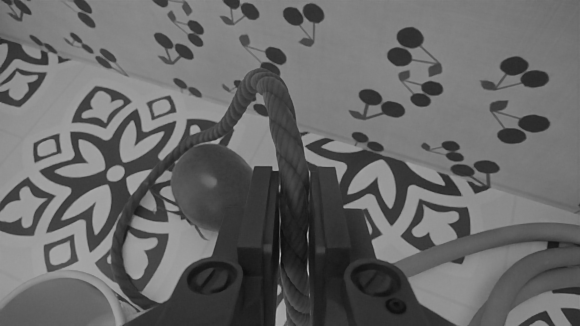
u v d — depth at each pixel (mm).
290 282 118
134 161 358
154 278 305
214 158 274
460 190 326
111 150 366
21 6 376
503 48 215
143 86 402
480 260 297
